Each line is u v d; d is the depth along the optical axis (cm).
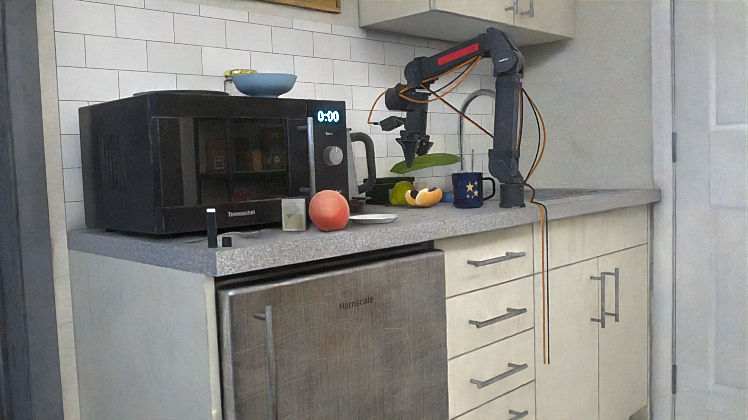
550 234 185.1
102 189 137.8
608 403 213.3
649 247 232.4
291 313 116.8
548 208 176.3
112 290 134.5
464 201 172.9
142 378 127.9
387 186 199.1
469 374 160.4
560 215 180.8
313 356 120.6
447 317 153.9
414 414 140.5
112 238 132.6
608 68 239.9
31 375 144.2
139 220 127.0
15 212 142.1
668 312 229.9
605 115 242.1
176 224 122.4
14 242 142.9
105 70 154.4
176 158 122.0
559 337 190.1
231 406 110.4
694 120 220.4
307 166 143.7
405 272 137.4
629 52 234.0
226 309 109.2
